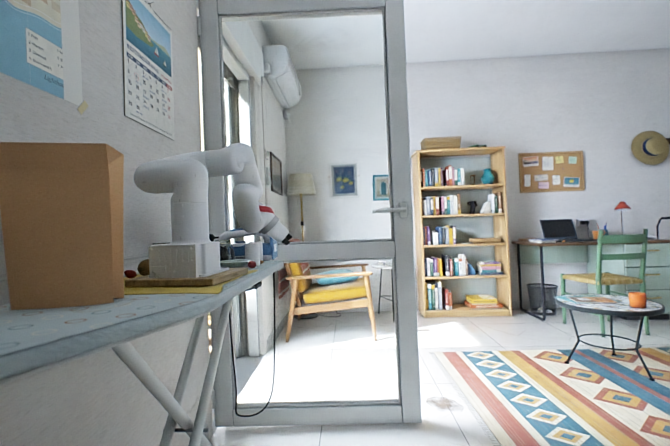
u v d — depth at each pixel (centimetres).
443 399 186.8
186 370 97.2
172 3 139.8
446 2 277.9
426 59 373.8
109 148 59.9
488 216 373.8
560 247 365.1
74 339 41.2
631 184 368.3
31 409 72.0
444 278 347.9
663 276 313.1
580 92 371.5
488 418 167.0
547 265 372.3
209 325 277.7
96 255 58.7
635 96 368.6
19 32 72.6
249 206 109.5
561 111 372.4
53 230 57.1
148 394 112.9
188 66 152.1
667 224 366.3
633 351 243.9
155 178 81.3
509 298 344.1
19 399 69.5
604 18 308.3
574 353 243.7
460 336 288.6
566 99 372.2
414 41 335.9
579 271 370.6
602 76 370.4
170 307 54.9
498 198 348.0
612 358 233.0
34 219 56.5
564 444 146.1
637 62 368.6
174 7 141.3
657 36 342.7
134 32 112.3
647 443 145.1
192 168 80.7
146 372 71.2
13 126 70.6
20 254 56.5
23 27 73.5
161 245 76.4
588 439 148.9
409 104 380.7
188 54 152.5
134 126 111.3
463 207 375.2
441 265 351.2
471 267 352.6
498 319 334.5
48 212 56.8
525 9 291.0
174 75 139.1
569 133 371.8
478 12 292.8
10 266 56.4
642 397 181.9
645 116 367.9
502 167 346.2
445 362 235.2
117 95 103.6
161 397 77.3
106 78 99.0
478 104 376.9
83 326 45.3
